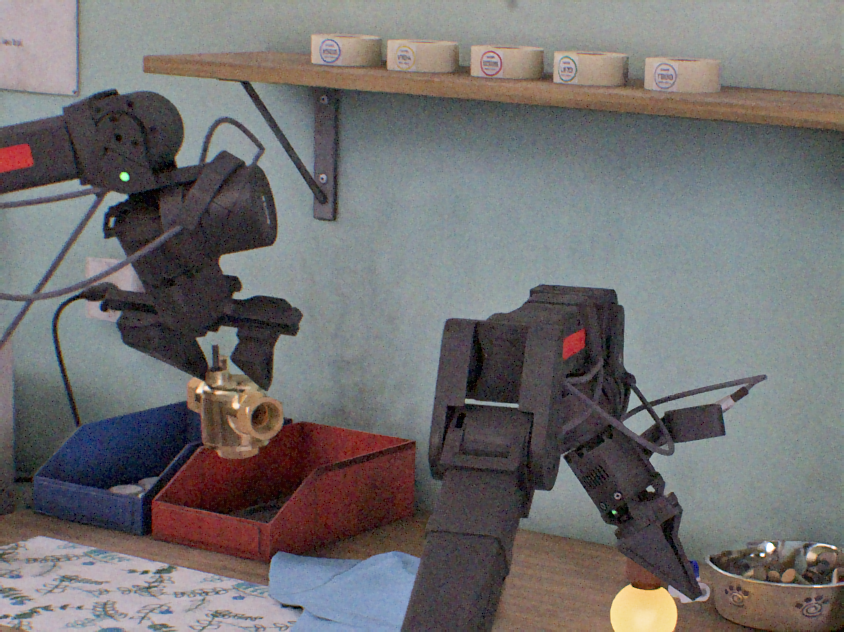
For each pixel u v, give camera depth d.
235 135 2.646
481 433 1.655
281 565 2.323
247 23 2.613
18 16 2.787
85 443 2.558
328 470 2.408
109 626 2.116
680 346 2.388
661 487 1.923
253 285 2.667
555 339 1.659
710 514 2.401
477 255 2.501
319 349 2.632
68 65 2.757
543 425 1.649
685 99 2.113
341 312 2.607
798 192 2.292
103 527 2.455
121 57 2.716
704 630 2.176
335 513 2.428
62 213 2.802
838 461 2.315
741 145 2.317
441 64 2.343
